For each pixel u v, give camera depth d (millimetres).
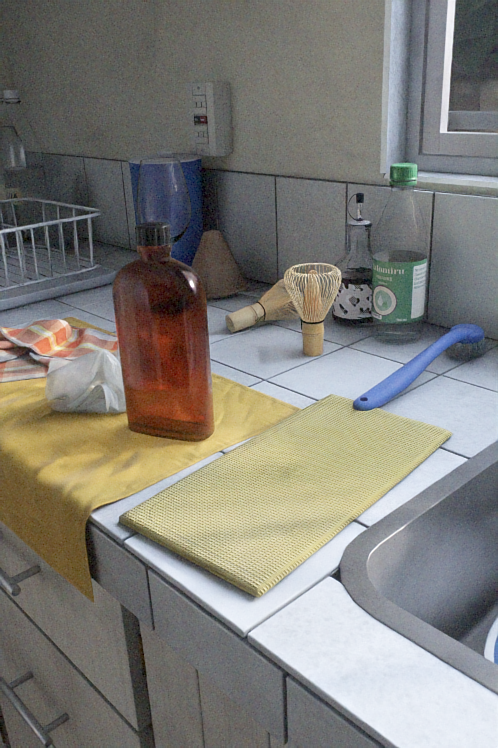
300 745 452
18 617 955
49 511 642
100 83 1434
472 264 922
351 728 405
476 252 913
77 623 787
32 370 898
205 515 580
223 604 491
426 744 382
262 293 1118
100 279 1247
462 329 870
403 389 778
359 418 728
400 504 594
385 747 392
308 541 545
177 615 528
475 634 678
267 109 1121
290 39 1047
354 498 596
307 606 485
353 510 581
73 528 613
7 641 1036
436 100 963
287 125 1100
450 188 926
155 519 576
